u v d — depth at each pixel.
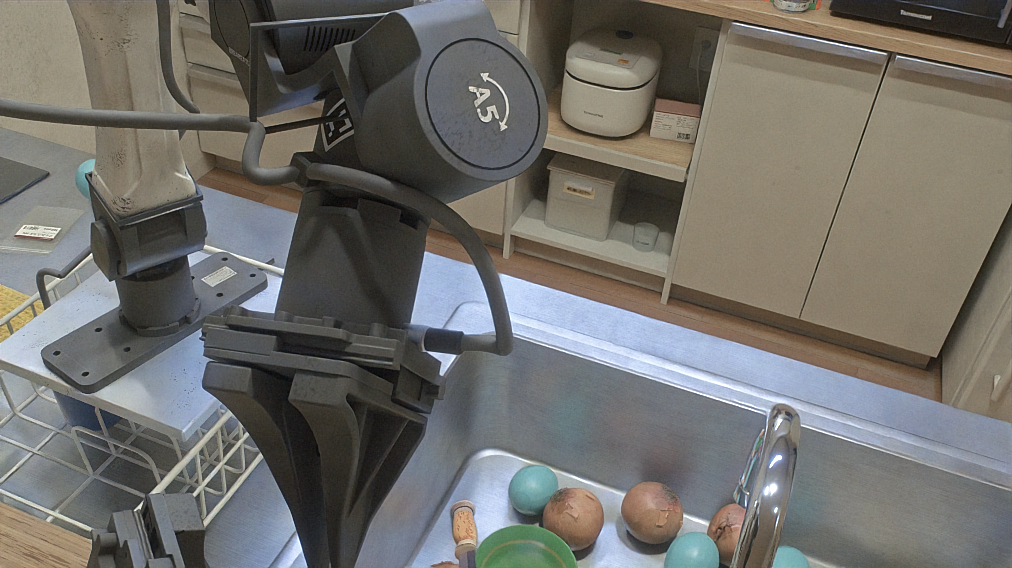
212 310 0.819
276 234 1.219
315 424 0.342
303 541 0.385
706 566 1.007
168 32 0.537
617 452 1.118
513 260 2.658
